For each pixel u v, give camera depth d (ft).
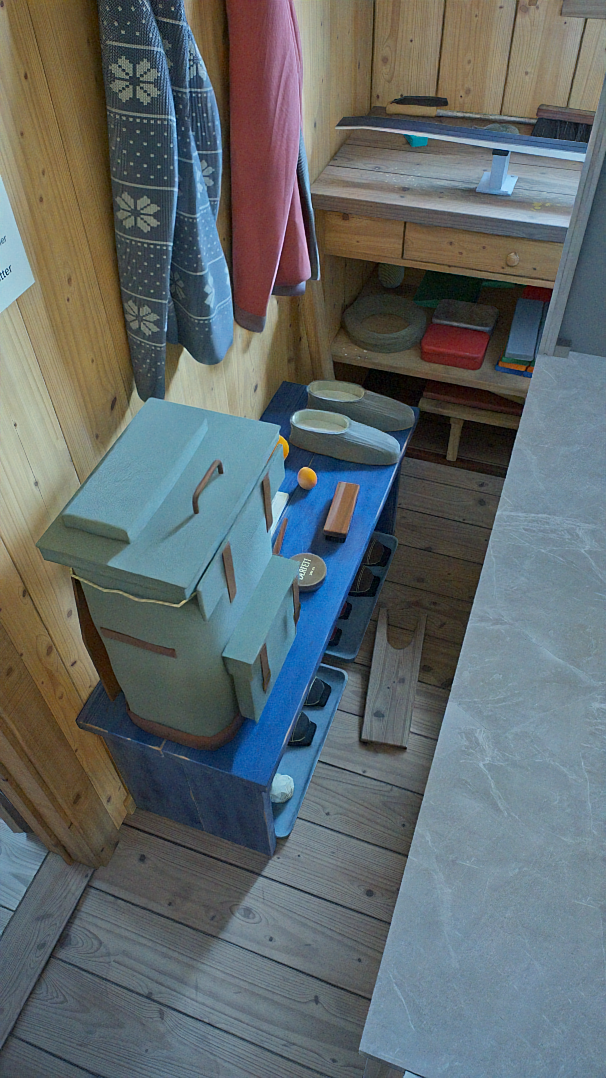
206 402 5.183
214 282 3.967
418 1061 2.565
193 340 4.026
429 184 5.938
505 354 6.586
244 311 5.051
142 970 4.923
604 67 6.226
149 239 3.479
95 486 3.353
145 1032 4.698
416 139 6.354
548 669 3.540
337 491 5.475
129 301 3.735
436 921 2.847
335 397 6.165
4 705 3.671
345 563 5.194
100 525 3.212
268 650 4.027
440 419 8.414
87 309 3.623
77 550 3.206
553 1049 2.575
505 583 3.878
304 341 6.894
